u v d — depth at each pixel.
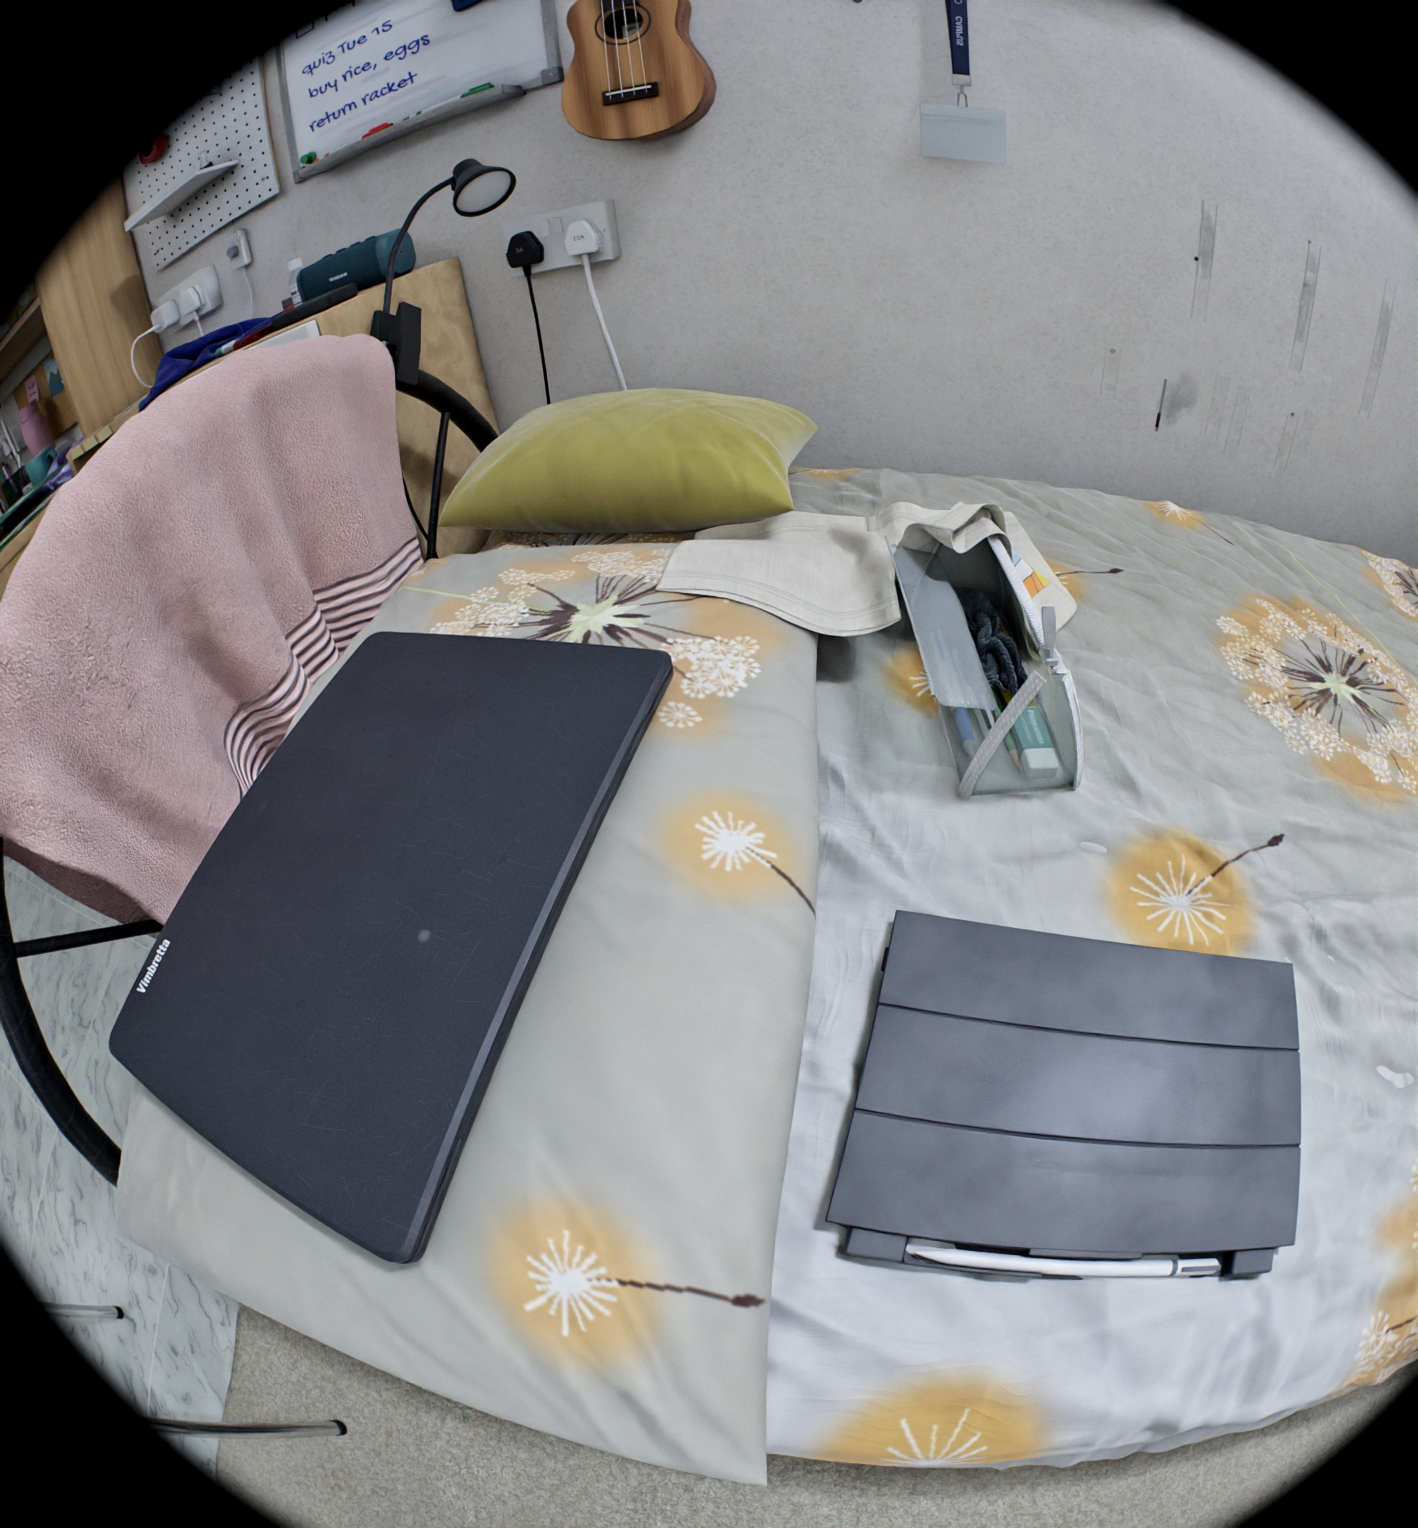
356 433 0.517
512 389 0.876
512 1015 0.271
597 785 0.338
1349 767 0.431
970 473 0.890
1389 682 0.481
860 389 0.824
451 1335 0.199
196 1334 0.503
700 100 0.484
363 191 0.601
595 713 0.371
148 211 0.450
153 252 0.578
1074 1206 0.265
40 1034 0.247
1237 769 0.440
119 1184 0.234
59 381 0.740
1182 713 0.482
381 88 0.460
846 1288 0.264
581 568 0.521
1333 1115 0.271
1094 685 0.504
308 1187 0.209
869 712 0.501
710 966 0.300
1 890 0.229
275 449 0.429
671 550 0.537
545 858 0.312
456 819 0.330
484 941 0.285
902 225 0.633
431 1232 0.211
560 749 0.356
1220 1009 0.318
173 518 0.332
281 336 0.501
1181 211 0.514
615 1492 0.451
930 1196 0.280
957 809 0.438
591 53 0.428
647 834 0.341
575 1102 0.262
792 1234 0.286
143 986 0.266
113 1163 0.282
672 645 0.439
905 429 0.858
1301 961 0.340
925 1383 0.225
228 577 0.395
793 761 0.395
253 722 0.482
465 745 0.363
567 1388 0.191
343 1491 0.389
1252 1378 0.186
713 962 0.301
